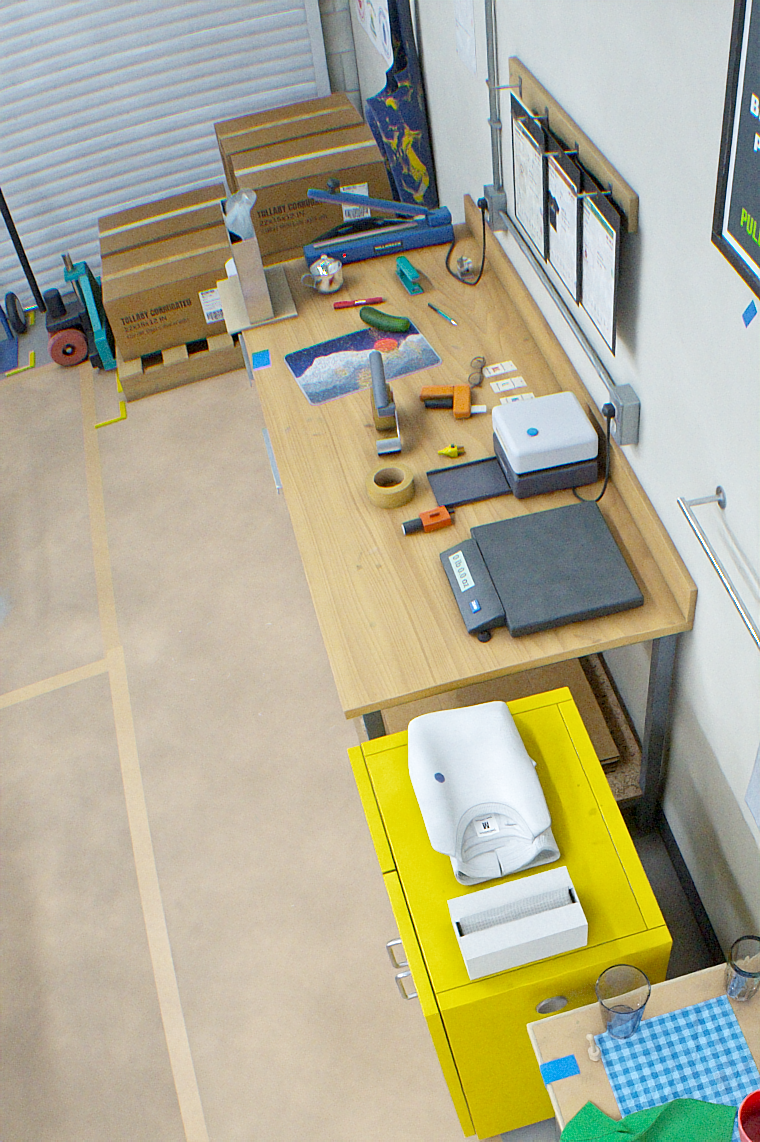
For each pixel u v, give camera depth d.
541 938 1.906
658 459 2.121
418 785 2.023
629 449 2.272
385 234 2.754
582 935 1.949
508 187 2.404
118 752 3.208
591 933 2.000
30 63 3.160
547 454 2.281
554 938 1.923
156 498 3.625
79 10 3.032
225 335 3.808
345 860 3.065
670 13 1.294
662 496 2.177
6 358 4.010
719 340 1.637
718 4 1.167
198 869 3.056
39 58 3.155
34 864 3.067
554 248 2.082
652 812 3.012
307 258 2.724
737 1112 1.868
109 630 3.391
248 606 3.416
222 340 3.795
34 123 3.404
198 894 3.027
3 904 3.019
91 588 3.466
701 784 2.586
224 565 3.488
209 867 3.058
